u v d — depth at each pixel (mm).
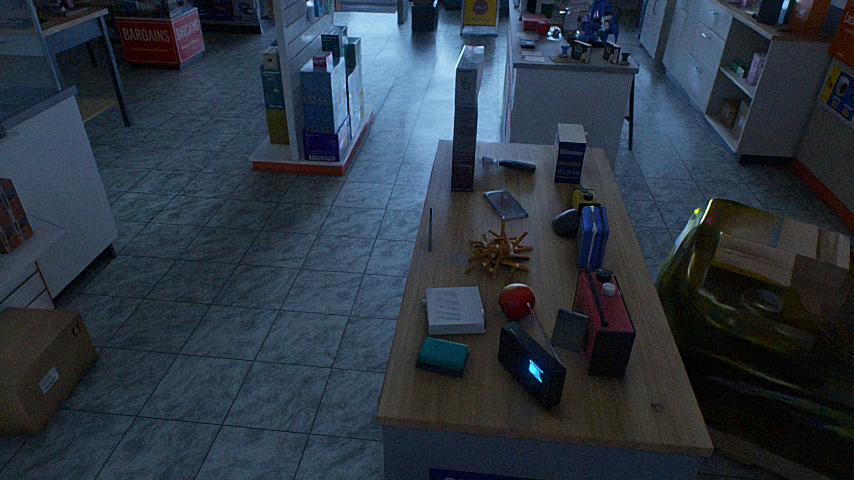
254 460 2027
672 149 4357
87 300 2755
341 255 3105
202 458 2031
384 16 8111
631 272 1448
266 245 3176
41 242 2171
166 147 4255
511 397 1099
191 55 5995
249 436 2112
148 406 2222
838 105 3571
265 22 7235
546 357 1063
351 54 4165
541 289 1384
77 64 5972
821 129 3769
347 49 4084
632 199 3683
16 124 2332
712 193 3768
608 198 1774
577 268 1459
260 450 2062
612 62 2989
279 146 4056
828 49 3677
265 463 2018
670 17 5901
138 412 2197
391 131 4576
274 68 3797
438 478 1137
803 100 3862
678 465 1041
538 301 1345
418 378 1137
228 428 2141
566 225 1573
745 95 4615
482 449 1077
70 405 2221
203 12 7101
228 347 2500
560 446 1048
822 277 2086
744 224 2258
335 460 2032
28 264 2057
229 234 3265
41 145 2473
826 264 2058
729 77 4325
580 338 1176
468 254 1505
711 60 4671
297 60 3695
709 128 4727
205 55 6322
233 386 2314
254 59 6219
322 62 3609
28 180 2415
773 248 2111
